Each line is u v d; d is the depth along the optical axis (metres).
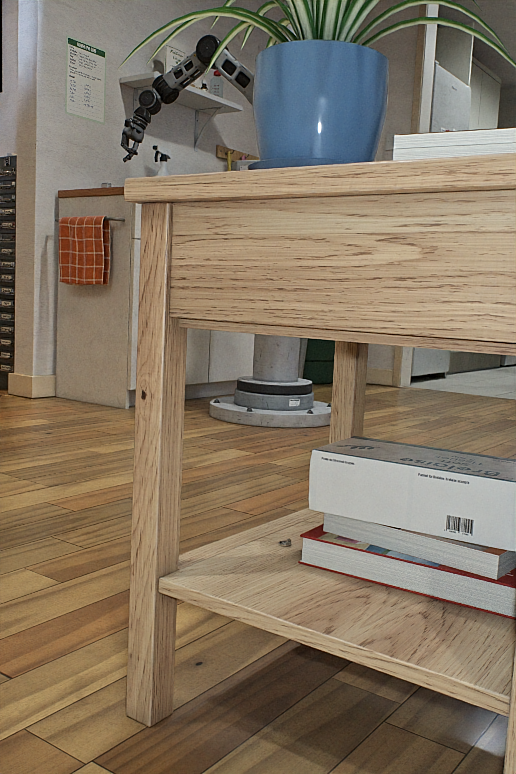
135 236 2.781
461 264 0.561
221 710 0.819
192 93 3.309
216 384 3.371
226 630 1.015
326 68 0.680
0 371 3.254
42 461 1.940
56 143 2.978
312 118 0.689
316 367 4.019
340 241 0.618
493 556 0.713
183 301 0.719
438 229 0.569
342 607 0.711
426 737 0.788
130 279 2.806
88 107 3.085
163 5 3.360
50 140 2.954
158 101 2.893
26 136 2.932
